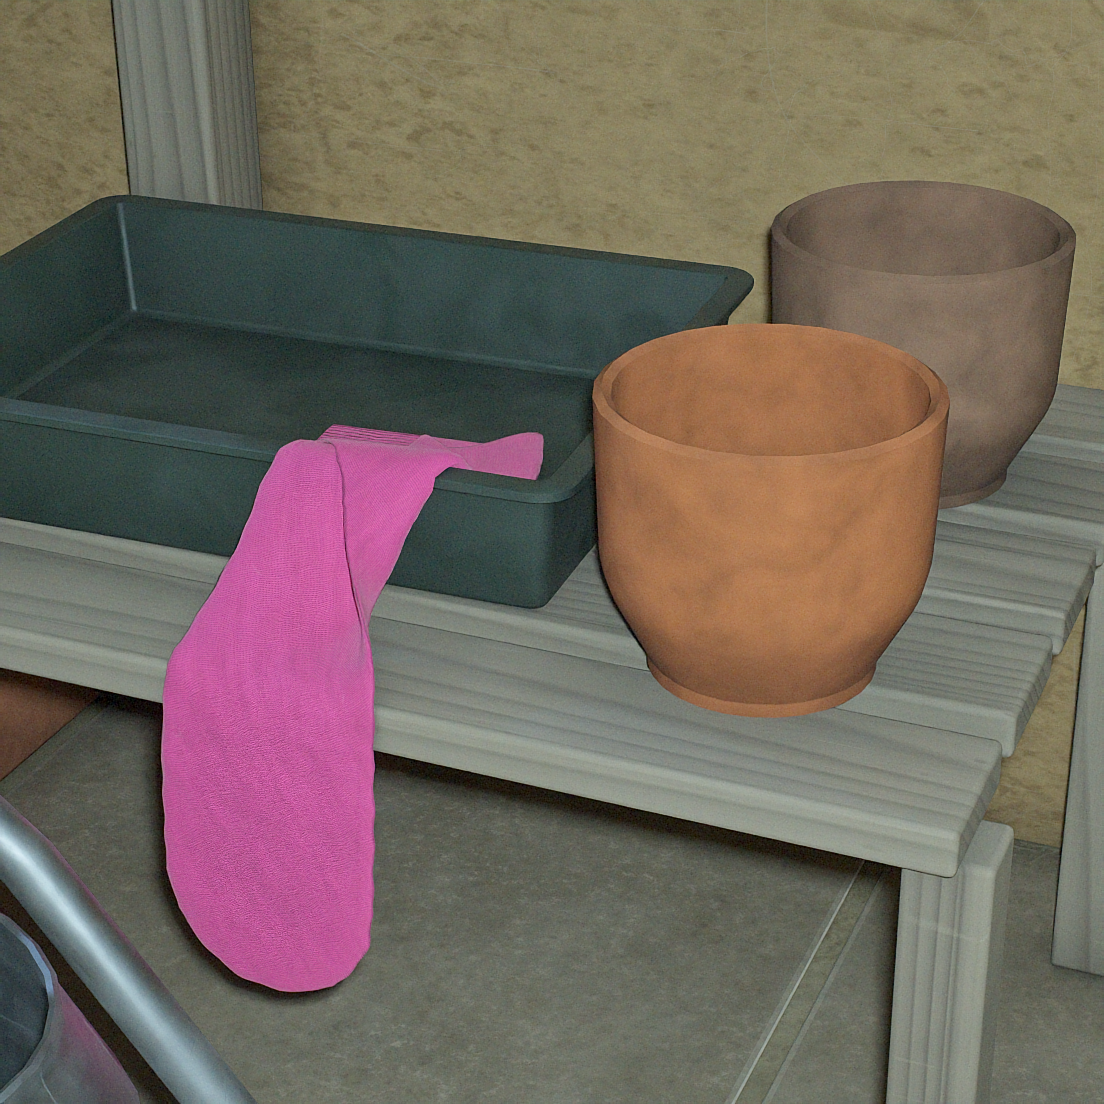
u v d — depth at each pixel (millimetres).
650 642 785
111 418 873
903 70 1065
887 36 1061
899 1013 774
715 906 1164
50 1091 695
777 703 782
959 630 837
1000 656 820
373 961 1128
